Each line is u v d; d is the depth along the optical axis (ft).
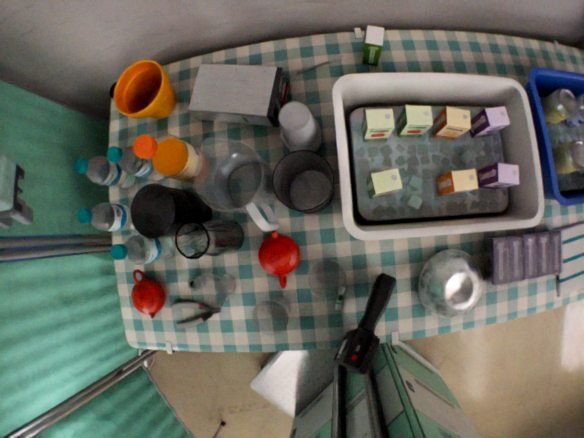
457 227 1.895
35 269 1.998
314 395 4.353
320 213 2.472
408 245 2.404
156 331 2.603
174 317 2.585
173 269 2.587
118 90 2.249
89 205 2.935
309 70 2.491
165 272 2.595
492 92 2.006
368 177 2.060
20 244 1.804
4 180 0.693
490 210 2.185
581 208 2.229
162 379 5.154
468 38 2.352
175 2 2.014
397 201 2.259
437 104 2.290
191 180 2.373
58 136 2.748
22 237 4.036
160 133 2.613
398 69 2.419
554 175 1.816
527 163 1.917
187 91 2.594
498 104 2.143
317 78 2.484
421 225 2.049
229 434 5.024
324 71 2.478
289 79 2.506
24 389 1.858
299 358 4.380
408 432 1.900
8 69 2.010
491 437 4.529
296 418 4.174
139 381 3.868
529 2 1.944
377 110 1.918
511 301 2.305
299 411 4.372
